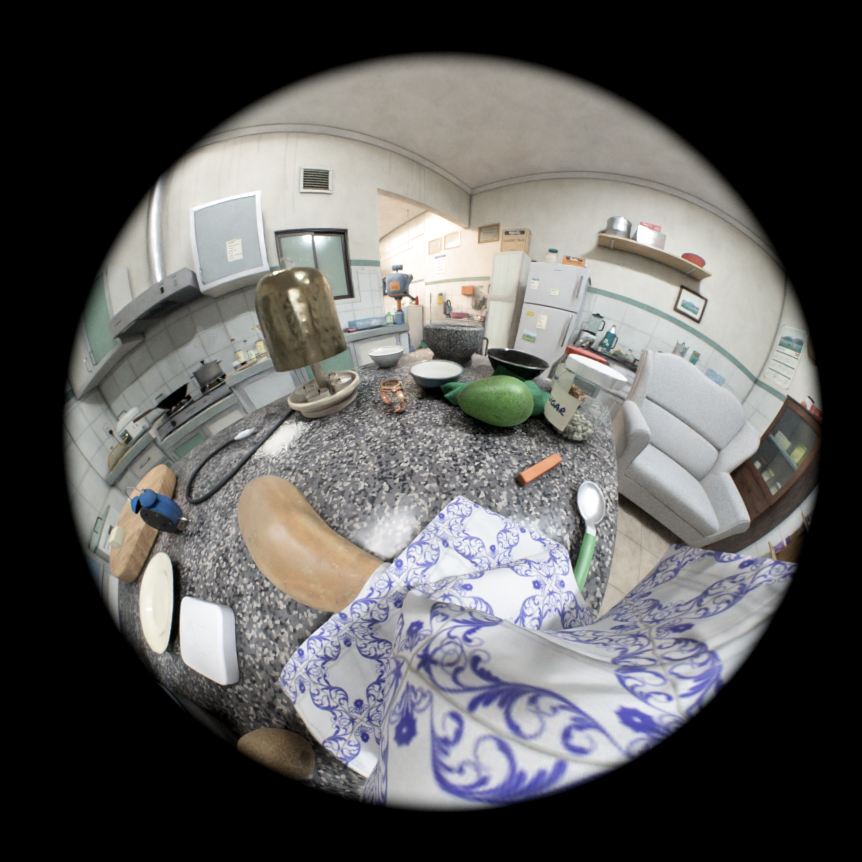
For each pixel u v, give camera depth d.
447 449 0.180
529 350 1.623
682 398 0.544
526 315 1.430
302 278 0.109
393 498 0.133
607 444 0.188
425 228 1.882
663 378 0.640
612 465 0.158
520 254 1.193
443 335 0.306
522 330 1.555
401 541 0.106
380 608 0.050
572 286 0.961
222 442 0.162
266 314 0.107
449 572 0.070
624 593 0.386
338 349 0.193
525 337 1.573
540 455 0.174
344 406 0.240
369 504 0.127
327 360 1.051
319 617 0.056
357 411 0.233
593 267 0.968
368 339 1.209
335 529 0.106
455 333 0.299
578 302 1.008
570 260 0.908
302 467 0.149
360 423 0.211
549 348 1.450
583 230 0.758
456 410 0.239
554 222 0.887
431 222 1.744
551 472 0.155
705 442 0.413
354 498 0.129
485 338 1.580
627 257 0.636
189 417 0.398
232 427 0.195
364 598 0.051
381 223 1.890
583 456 0.171
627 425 0.694
